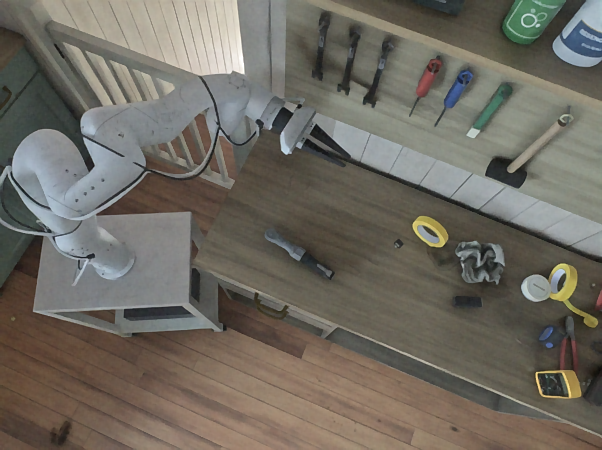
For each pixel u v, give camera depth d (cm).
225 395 195.5
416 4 70.8
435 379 191.9
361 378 201.5
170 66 145.7
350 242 133.8
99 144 71.9
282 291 127.2
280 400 196.1
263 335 205.8
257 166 141.1
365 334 124.2
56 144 75.7
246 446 188.6
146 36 222.4
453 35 68.9
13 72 160.7
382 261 132.2
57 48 157.9
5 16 150.6
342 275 130.0
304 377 200.2
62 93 192.7
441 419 197.1
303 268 130.0
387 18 69.3
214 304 189.3
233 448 188.0
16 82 163.8
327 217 136.2
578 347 126.4
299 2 91.8
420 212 138.7
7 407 188.2
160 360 199.0
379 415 196.2
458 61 89.1
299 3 92.1
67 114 197.5
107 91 177.5
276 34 105.9
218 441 188.7
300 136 97.4
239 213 135.0
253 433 190.6
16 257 201.5
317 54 100.6
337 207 137.6
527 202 126.8
